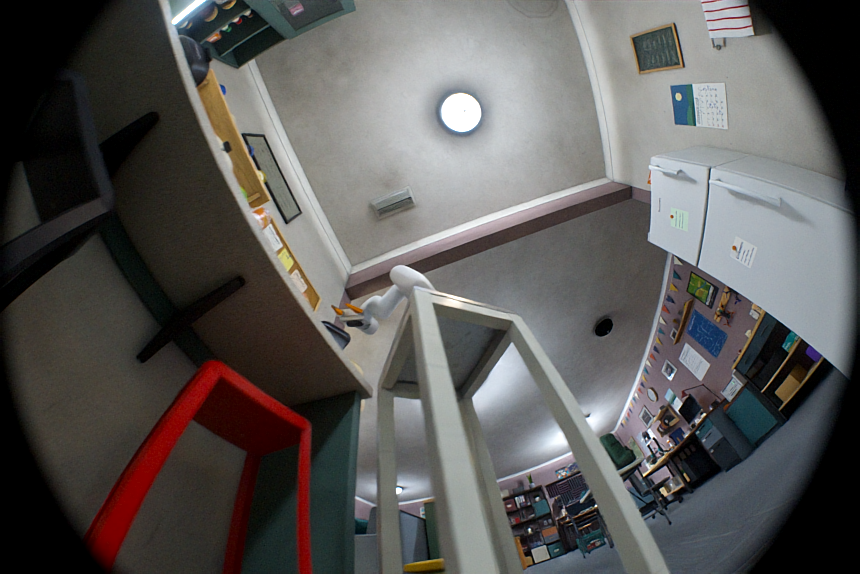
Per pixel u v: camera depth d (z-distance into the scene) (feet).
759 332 3.800
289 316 1.946
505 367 10.250
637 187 5.704
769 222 1.489
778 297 1.530
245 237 1.584
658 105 3.724
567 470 16.549
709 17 1.317
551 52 4.813
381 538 1.131
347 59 4.605
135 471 0.442
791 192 1.062
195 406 0.864
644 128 4.493
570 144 6.157
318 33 4.132
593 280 8.623
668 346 9.859
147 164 1.152
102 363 0.933
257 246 1.631
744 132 2.061
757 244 1.758
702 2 1.227
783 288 1.436
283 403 2.487
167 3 0.622
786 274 1.366
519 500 15.227
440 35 4.529
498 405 11.674
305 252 5.052
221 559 0.990
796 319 1.250
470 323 2.181
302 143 5.470
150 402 1.227
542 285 8.414
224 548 1.087
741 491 1.731
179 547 0.771
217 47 2.756
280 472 1.781
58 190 0.443
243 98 3.775
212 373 1.075
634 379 13.240
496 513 1.466
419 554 3.606
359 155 5.842
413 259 6.536
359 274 6.991
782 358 3.089
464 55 4.837
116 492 0.337
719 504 2.086
